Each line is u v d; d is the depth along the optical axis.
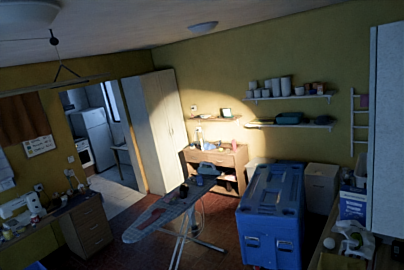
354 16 2.652
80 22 1.377
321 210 3.236
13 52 1.963
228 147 3.865
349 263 1.440
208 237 3.248
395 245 1.496
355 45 2.732
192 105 4.381
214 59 3.833
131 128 4.299
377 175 0.870
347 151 3.145
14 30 0.935
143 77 3.847
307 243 2.850
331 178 3.006
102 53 3.673
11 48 1.767
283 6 2.230
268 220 2.260
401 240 1.544
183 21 2.059
